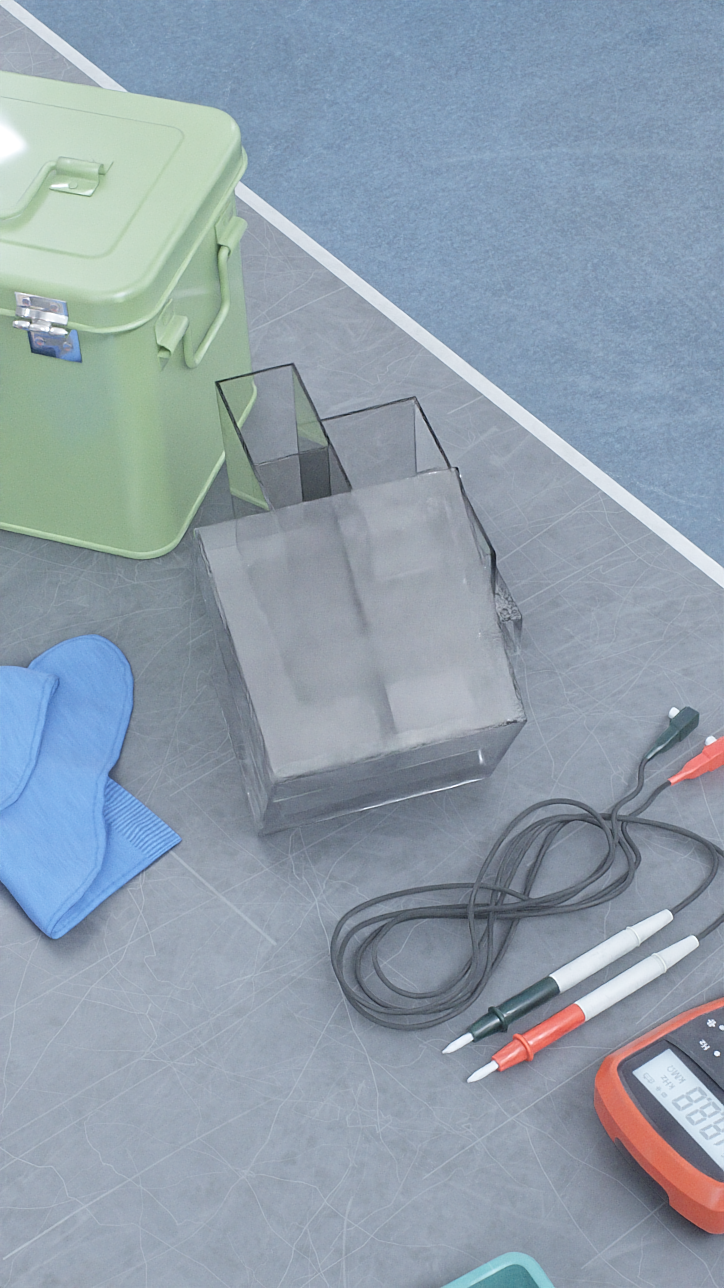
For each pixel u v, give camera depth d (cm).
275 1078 95.4
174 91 285.1
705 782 104.3
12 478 113.6
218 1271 90.0
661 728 106.4
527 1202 91.3
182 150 109.1
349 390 122.0
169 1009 97.8
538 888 101.0
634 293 257.2
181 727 107.7
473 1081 94.9
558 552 113.8
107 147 109.3
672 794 104.0
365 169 273.5
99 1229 91.3
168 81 286.5
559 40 288.6
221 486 117.8
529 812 102.1
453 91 282.7
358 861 102.3
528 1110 93.9
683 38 287.7
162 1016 97.6
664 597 111.6
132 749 106.9
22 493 114.1
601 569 113.0
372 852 102.6
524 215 266.8
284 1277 89.7
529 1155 92.6
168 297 105.2
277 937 99.9
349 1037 96.5
